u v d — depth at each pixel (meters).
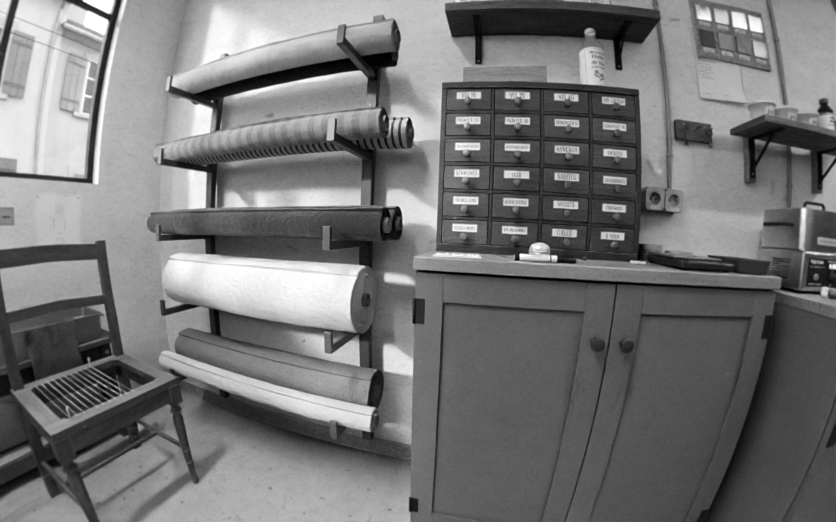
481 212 0.832
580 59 0.820
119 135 1.083
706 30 0.785
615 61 0.889
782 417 0.513
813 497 0.376
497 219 0.825
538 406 0.677
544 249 0.730
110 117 1.020
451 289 0.688
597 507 0.666
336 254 1.161
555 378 0.664
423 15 1.011
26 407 0.473
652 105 0.883
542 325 0.661
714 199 0.865
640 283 0.622
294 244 1.196
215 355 1.098
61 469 0.682
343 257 1.156
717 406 0.583
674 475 0.616
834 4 0.609
